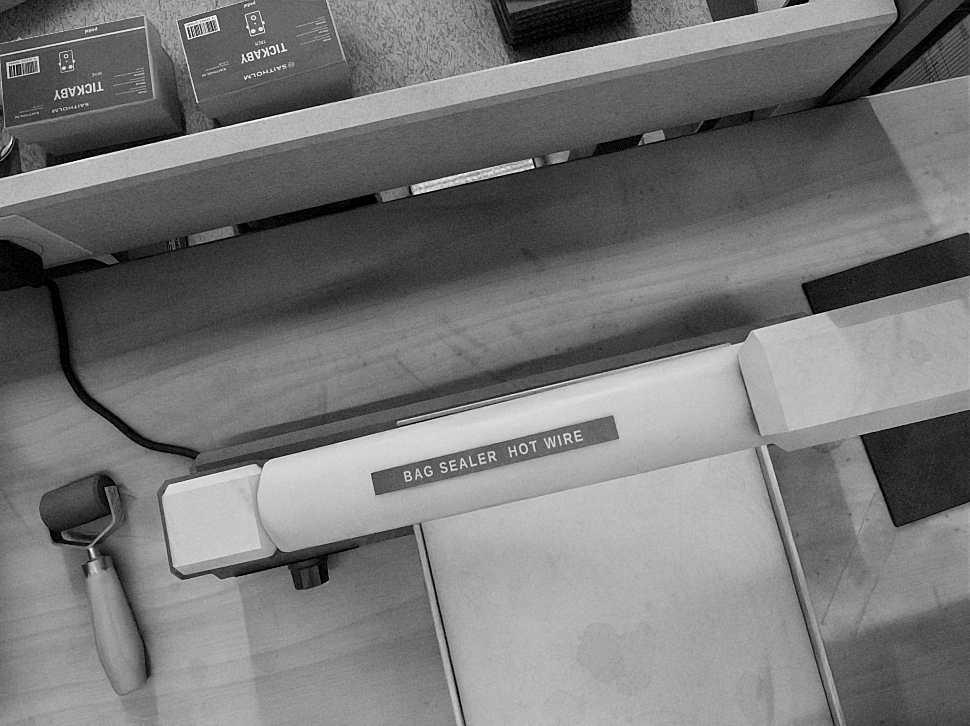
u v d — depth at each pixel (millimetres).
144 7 614
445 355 485
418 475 324
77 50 540
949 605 460
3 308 489
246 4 546
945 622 458
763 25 411
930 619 458
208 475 352
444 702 449
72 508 437
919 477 470
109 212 424
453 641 388
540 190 504
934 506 467
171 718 447
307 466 340
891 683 452
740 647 388
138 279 493
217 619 457
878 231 501
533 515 399
